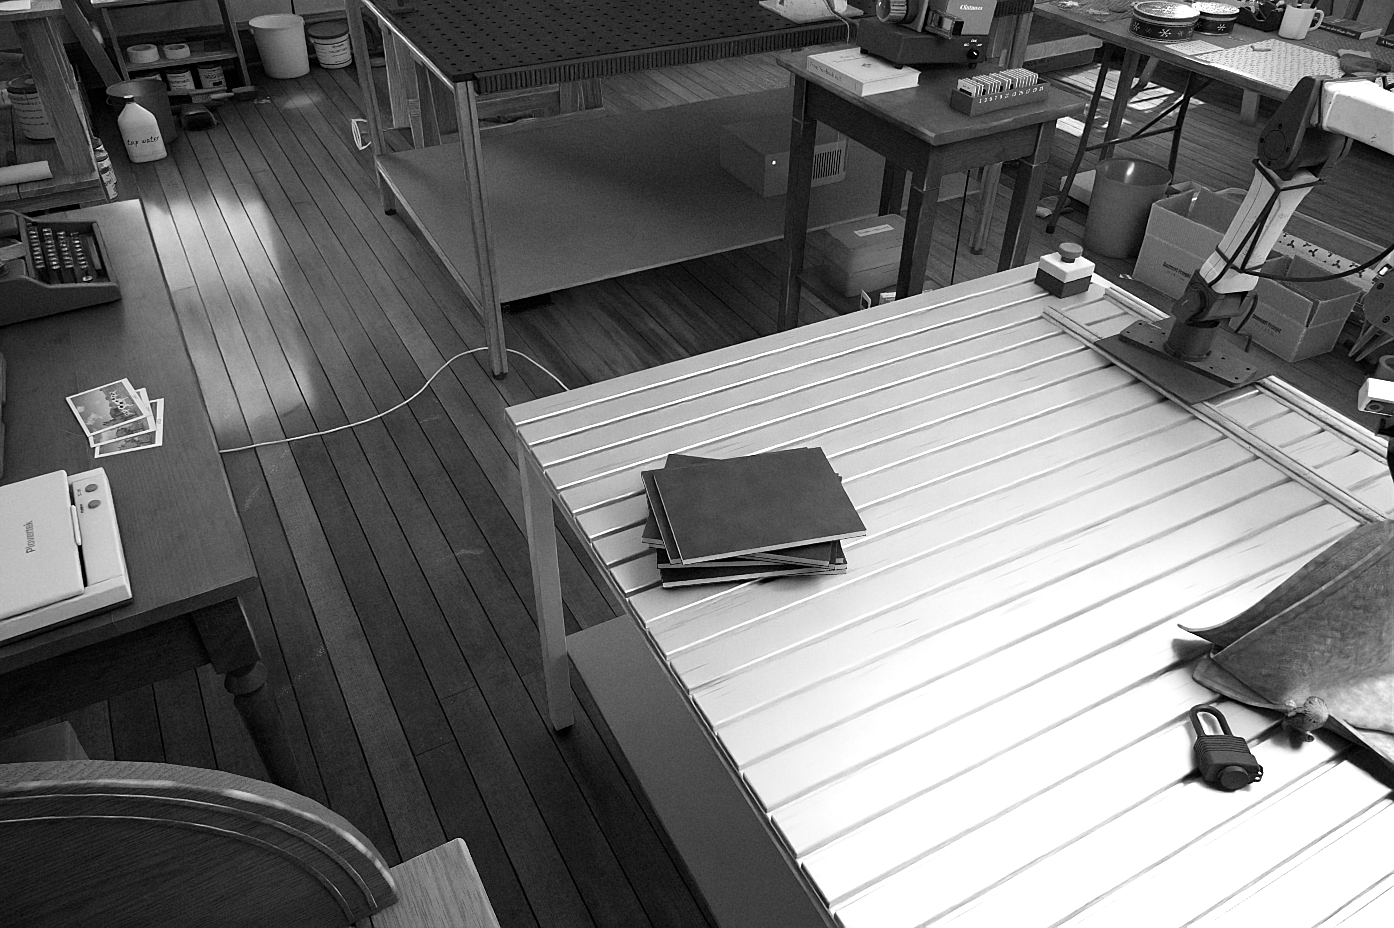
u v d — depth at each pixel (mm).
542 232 3182
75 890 720
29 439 1485
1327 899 933
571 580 2310
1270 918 918
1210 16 3171
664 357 3053
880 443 1482
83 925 742
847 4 2886
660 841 1808
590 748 1954
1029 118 2020
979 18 2161
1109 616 1208
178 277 3405
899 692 1116
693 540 1209
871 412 1530
